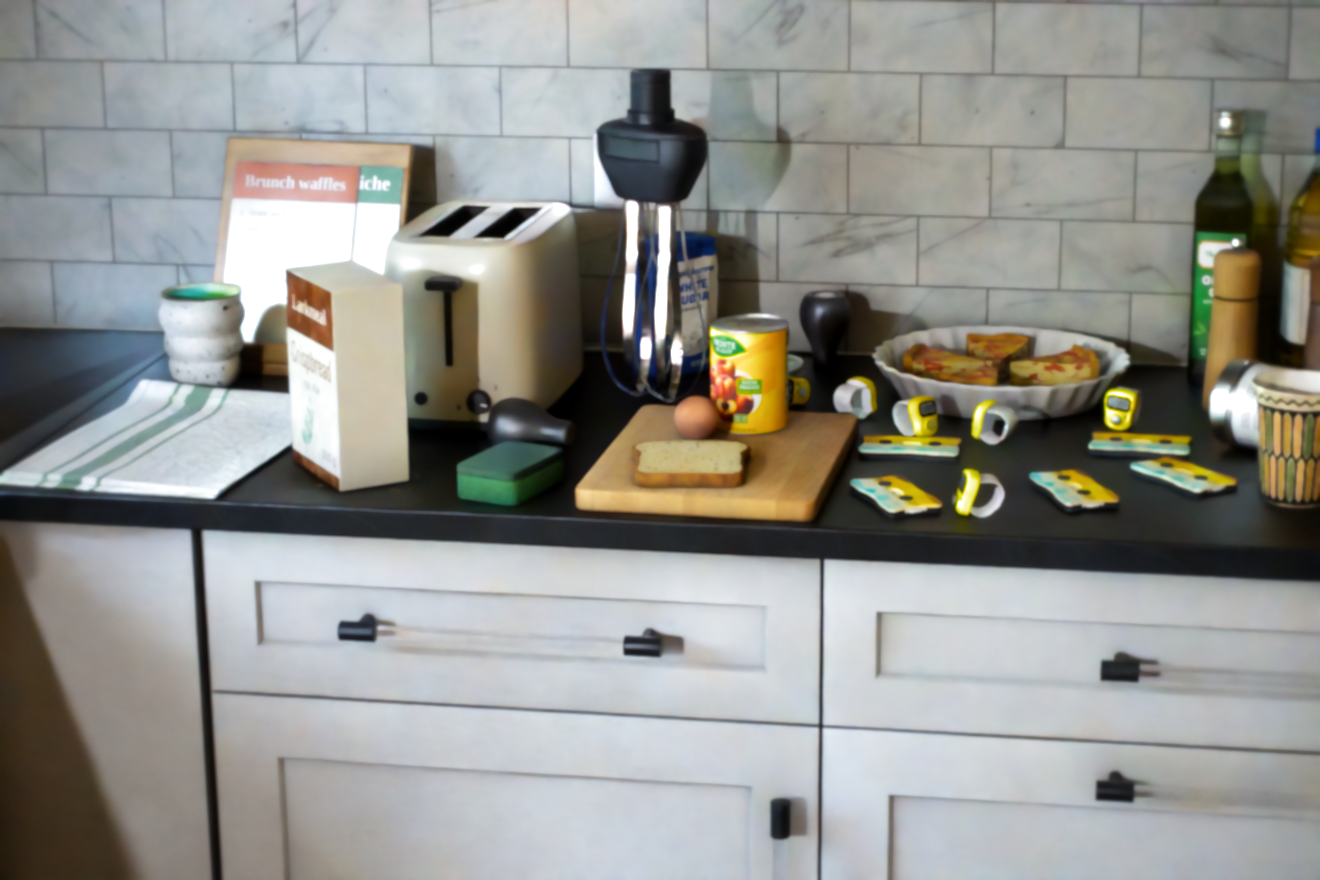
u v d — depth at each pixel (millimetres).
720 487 2449
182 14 3026
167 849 2627
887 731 2465
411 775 2566
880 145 2931
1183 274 2912
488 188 3019
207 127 3056
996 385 2766
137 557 2548
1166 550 2349
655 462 2483
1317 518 2412
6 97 3088
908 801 2486
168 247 3104
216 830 2636
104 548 2551
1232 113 2780
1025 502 2466
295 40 3011
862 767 2478
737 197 2973
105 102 3070
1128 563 2358
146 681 2581
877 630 2441
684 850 2539
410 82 3002
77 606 2572
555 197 3009
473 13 2968
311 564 2518
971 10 2875
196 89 3047
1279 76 2838
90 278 3130
